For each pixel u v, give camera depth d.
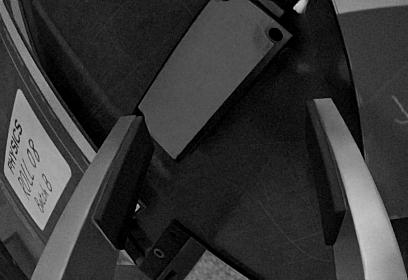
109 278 0.050
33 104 0.167
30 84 0.162
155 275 0.214
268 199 0.145
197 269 0.159
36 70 0.167
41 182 0.201
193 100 0.119
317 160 0.056
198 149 0.152
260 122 0.132
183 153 0.131
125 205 0.059
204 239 0.177
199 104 0.118
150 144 0.076
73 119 0.168
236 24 0.099
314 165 0.060
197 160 0.155
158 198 0.180
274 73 0.120
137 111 0.134
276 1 0.095
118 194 0.056
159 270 0.208
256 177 0.143
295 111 0.122
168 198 0.176
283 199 0.141
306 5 0.103
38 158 0.189
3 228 0.468
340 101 0.112
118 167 0.058
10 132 0.203
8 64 0.170
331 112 0.060
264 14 0.093
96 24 0.152
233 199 0.155
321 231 0.138
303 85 0.117
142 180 0.069
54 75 0.186
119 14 0.143
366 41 0.086
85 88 0.174
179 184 0.168
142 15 0.137
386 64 0.085
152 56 0.144
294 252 0.150
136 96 0.158
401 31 0.078
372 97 0.092
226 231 0.166
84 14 0.153
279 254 0.155
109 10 0.145
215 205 0.162
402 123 0.089
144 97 0.129
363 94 0.094
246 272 0.172
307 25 0.106
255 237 0.158
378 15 0.080
